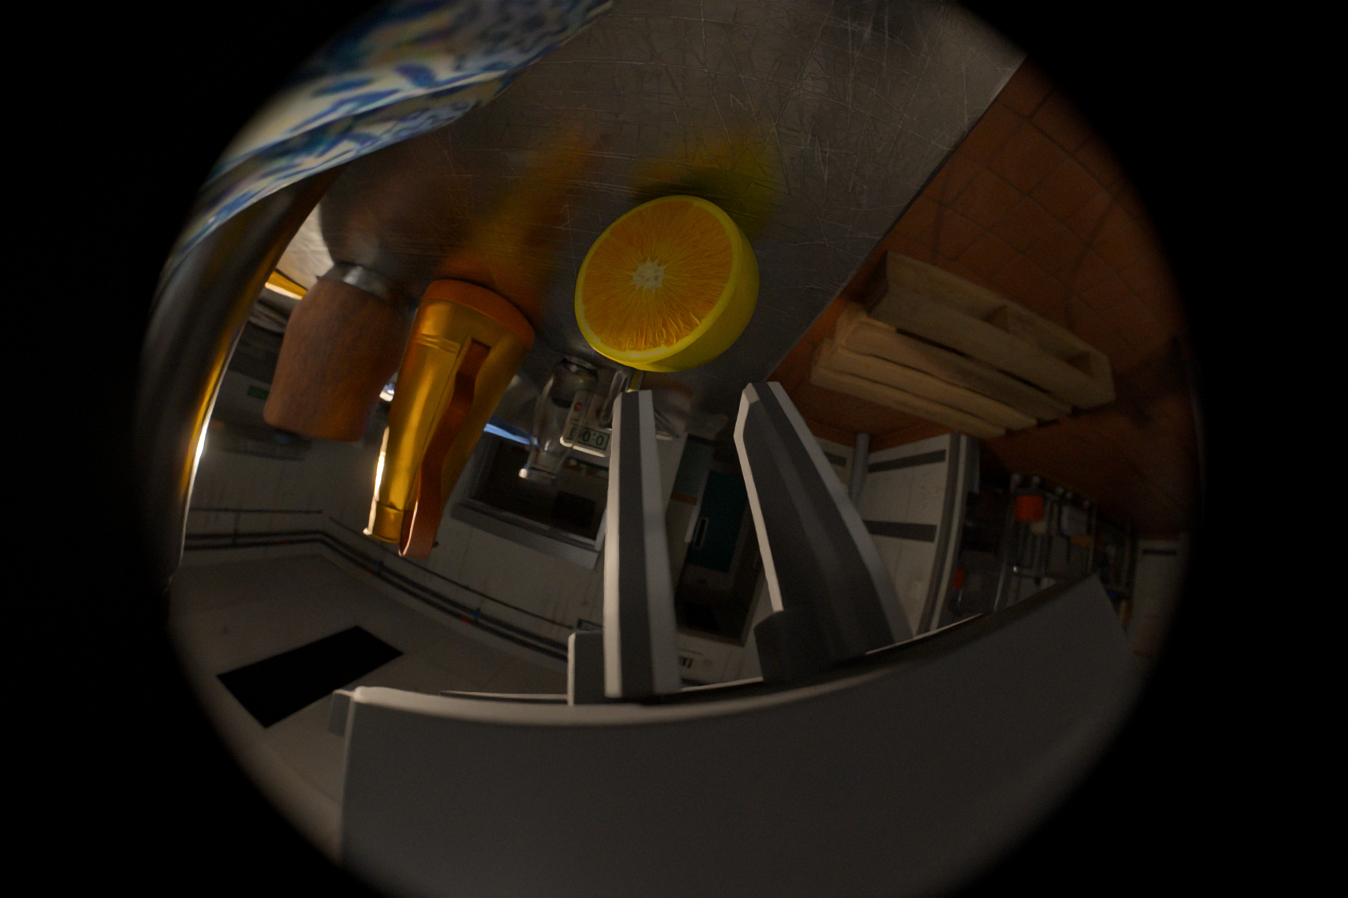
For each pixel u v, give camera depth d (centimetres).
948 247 78.1
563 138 10.2
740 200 11.7
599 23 5.6
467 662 199.6
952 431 173.5
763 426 6.4
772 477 6.0
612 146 10.4
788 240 13.0
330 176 8.8
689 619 457.1
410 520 22.7
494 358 25.9
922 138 6.6
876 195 9.3
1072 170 36.1
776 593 6.1
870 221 10.5
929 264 87.7
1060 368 76.9
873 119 6.7
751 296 11.7
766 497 6.4
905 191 8.6
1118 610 206.5
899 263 88.2
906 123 6.4
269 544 177.0
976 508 227.6
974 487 172.5
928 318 88.8
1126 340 63.6
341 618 173.6
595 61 6.9
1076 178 37.0
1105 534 213.0
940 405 141.2
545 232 16.4
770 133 8.5
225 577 127.2
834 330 144.4
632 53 6.6
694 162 10.4
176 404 5.3
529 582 244.3
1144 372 67.4
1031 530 214.5
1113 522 226.1
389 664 157.8
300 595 168.0
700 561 577.4
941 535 162.7
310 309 20.2
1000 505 237.0
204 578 110.8
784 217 11.9
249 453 154.0
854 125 7.2
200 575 109.7
